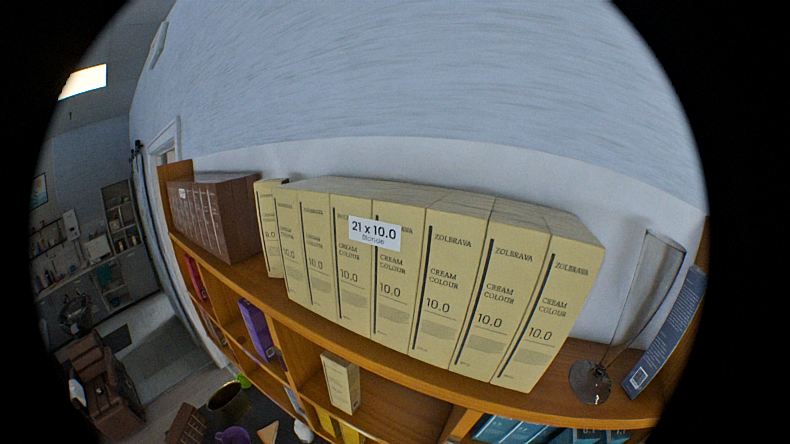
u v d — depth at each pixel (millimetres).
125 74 926
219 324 524
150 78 846
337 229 218
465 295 170
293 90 319
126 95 1340
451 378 195
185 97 546
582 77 130
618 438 89
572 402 133
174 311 2367
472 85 201
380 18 212
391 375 214
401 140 260
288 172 373
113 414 649
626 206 142
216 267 386
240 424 711
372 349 236
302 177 360
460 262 164
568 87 145
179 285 1455
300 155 347
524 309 145
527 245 133
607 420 94
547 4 106
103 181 1892
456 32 181
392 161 275
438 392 189
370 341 247
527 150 192
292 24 271
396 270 197
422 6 181
